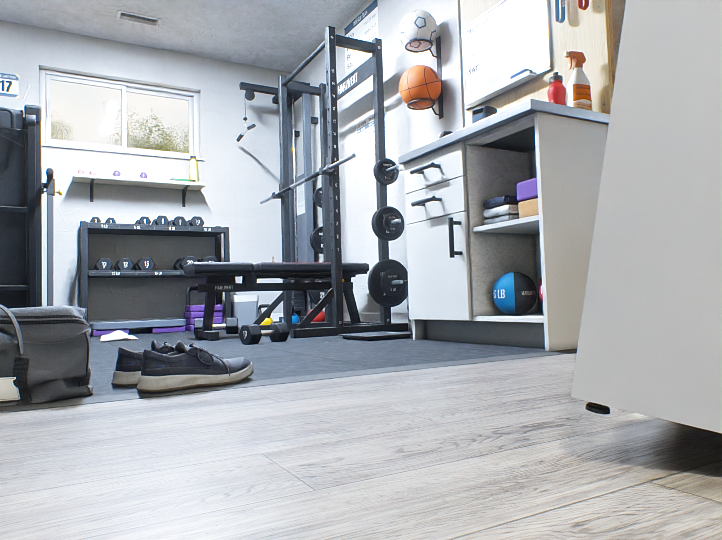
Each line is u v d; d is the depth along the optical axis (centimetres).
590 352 68.0
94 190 435.2
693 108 63.0
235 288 336.9
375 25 389.6
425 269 260.4
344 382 143.3
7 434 95.0
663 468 66.0
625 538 47.6
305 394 126.6
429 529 50.6
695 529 48.9
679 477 62.6
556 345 200.1
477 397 116.2
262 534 50.7
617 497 57.1
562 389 122.8
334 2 402.1
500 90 268.3
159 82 464.1
